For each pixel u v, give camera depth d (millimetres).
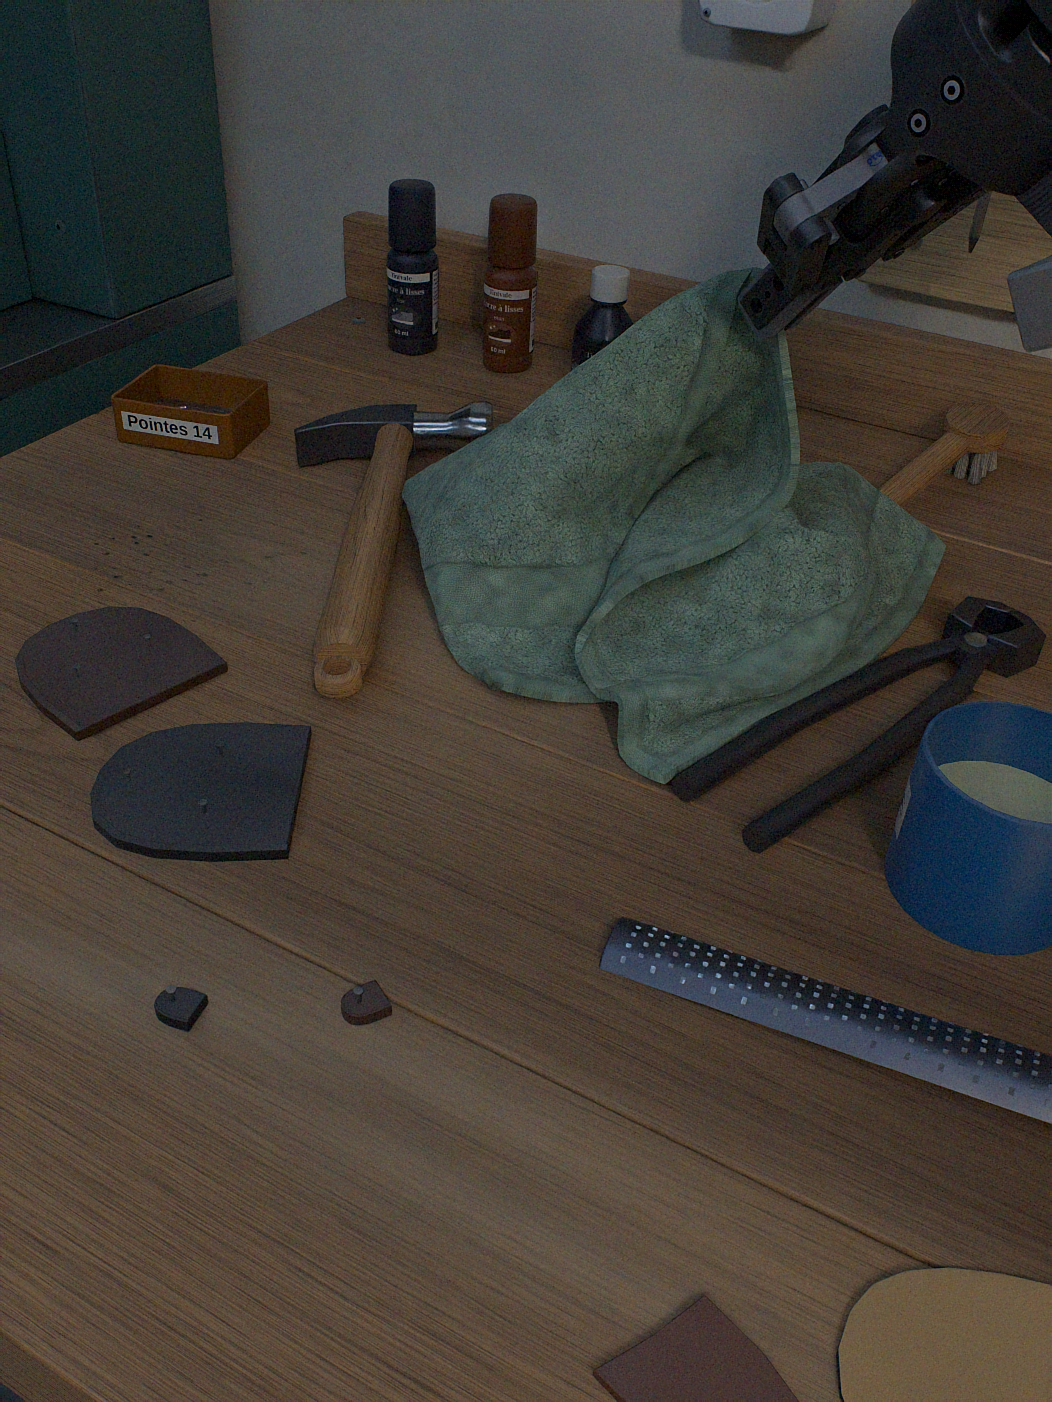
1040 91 352
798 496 578
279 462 699
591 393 524
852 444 754
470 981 402
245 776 470
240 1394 295
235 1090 364
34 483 666
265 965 403
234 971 400
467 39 803
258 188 946
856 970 413
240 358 821
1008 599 613
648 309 812
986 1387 301
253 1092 364
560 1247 329
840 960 416
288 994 394
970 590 618
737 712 517
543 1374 302
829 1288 323
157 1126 353
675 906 433
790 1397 296
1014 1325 313
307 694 523
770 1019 389
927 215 420
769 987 393
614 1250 329
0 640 545
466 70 814
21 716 502
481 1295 317
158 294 894
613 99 776
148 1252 322
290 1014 387
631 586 521
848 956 417
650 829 465
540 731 510
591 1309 316
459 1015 390
